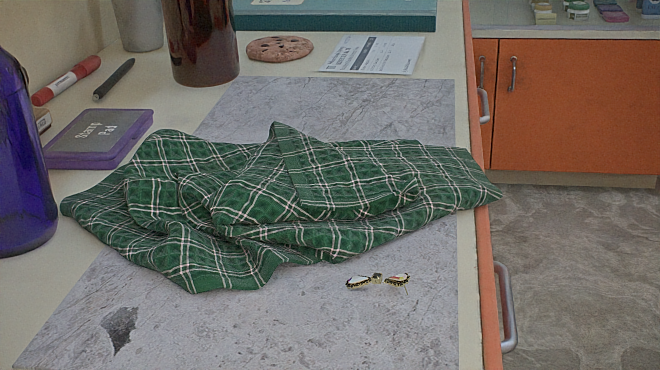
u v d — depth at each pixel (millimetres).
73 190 579
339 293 441
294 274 461
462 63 830
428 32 948
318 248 463
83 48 888
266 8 990
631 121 2270
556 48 2200
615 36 2159
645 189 2410
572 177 2435
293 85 776
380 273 439
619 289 1924
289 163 529
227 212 470
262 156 543
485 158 2395
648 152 2307
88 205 527
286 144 550
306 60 859
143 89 787
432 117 684
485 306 428
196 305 435
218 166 581
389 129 662
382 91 751
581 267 2021
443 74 799
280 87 772
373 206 501
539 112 2298
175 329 415
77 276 470
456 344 396
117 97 767
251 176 499
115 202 543
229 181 486
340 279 454
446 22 988
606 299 1888
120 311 432
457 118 686
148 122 681
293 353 394
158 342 405
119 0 877
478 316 420
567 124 2303
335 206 484
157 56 892
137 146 652
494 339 401
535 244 2133
